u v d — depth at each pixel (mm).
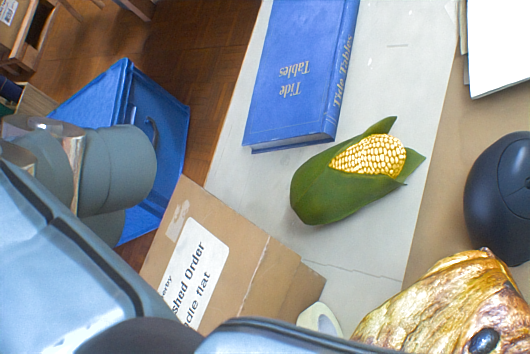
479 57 607
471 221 531
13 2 3856
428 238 604
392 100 695
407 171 635
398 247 626
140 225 2381
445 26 677
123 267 55
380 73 722
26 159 80
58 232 60
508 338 394
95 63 3277
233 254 640
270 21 870
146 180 123
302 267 650
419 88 674
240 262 628
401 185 620
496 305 403
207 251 671
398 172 632
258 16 938
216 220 678
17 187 70
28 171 79
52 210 64
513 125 580
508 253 525
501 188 501
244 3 2453
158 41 2858
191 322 651
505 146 501
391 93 700
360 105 727
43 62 3835
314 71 769
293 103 777
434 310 423
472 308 407
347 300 649
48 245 59
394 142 619
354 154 631
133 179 119
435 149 633
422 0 713
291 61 808
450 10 678
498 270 431
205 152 2306
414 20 712
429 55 679
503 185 499
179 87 2591
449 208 599
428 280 438
